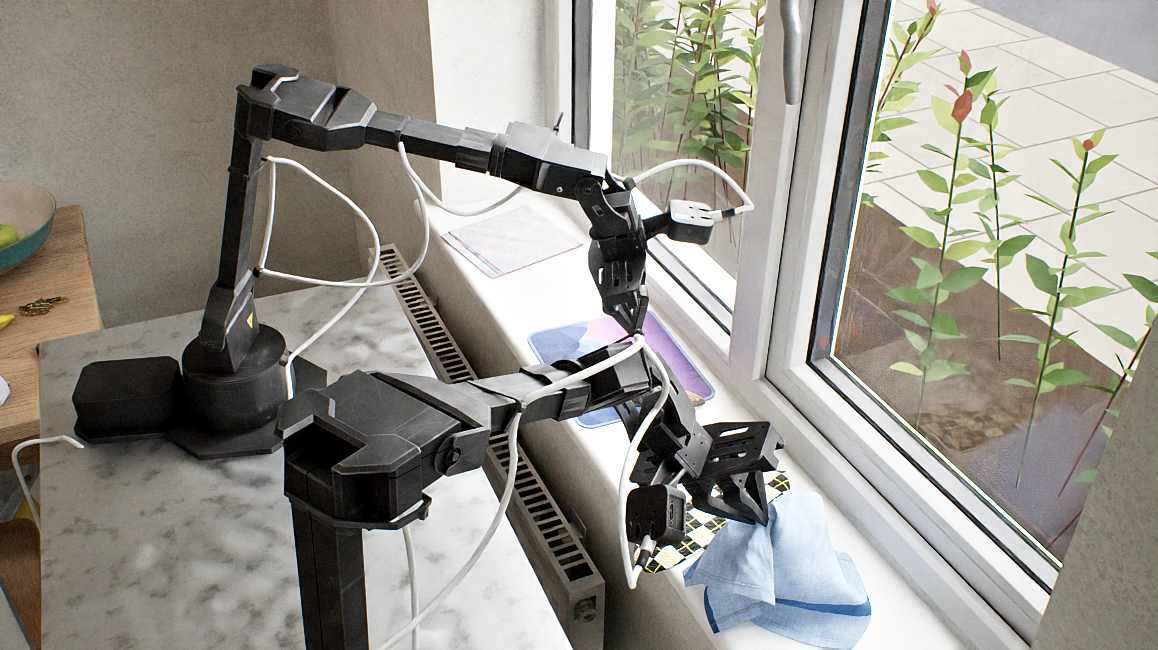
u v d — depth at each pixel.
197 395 1.289
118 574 1.130
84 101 2.094
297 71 1.145
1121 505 0.586
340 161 2.385
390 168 2.018
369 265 1.994
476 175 1.732
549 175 1.115
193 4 2.084
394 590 1.115
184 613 1.088
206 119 2.212
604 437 1.280
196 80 2.162
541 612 1.092
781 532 1.008
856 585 1.082
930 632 1.046
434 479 0.659
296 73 1.141
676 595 1.207
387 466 0.613
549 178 1.117
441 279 1.858
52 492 1.230
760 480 0.994
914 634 1.044
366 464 0.612
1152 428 0.555
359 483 0.633
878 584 1.095
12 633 1.433
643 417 0.938
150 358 1.351
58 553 1.154
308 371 1.405
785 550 1.009
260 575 1.130
